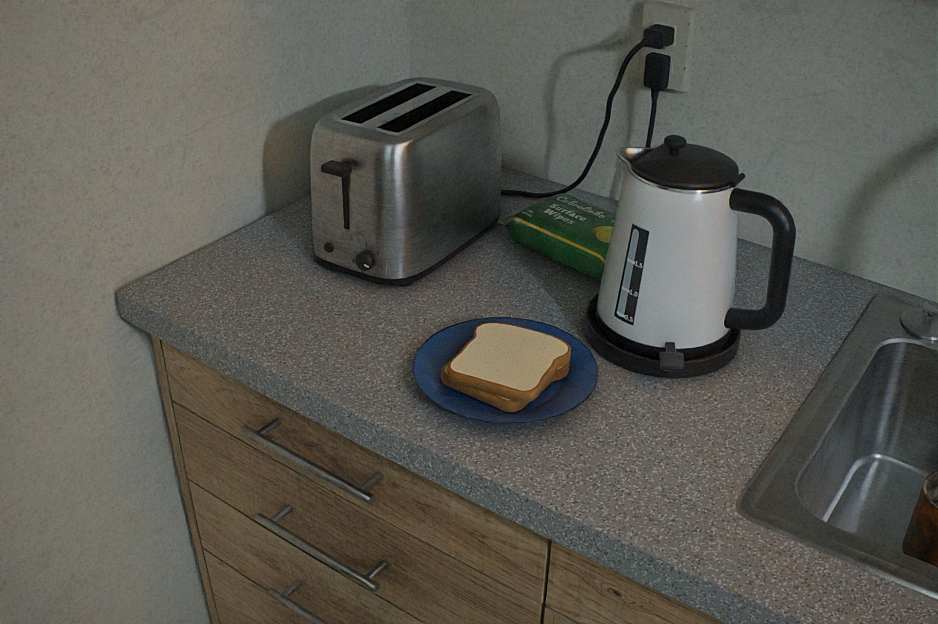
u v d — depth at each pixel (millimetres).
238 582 1446
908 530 1037
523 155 1522
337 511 1181
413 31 1546
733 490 902
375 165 1138
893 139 1156
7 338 1110
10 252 1077
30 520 1220
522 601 1036
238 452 1267
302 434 1153
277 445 1124
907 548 1035
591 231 1241
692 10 1234
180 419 1328
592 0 1332
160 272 1251
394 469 1071
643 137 1379
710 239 999
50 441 1213
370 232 1182
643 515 874
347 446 1107
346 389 1037
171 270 1255
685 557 828
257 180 1381
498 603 1064
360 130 1162
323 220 1217
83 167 1127
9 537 1197
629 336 1064
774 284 1002
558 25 1382
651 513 876
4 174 1038
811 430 974
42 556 1255
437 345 1083
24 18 991
